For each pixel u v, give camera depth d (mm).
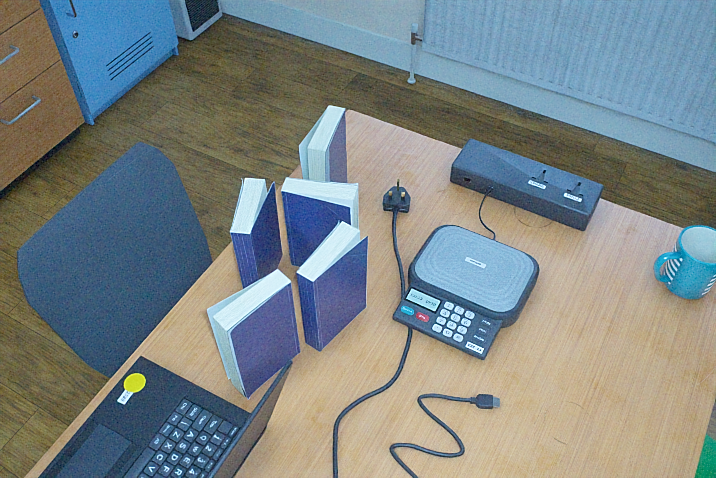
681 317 1114
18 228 2241
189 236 1444
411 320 1096
